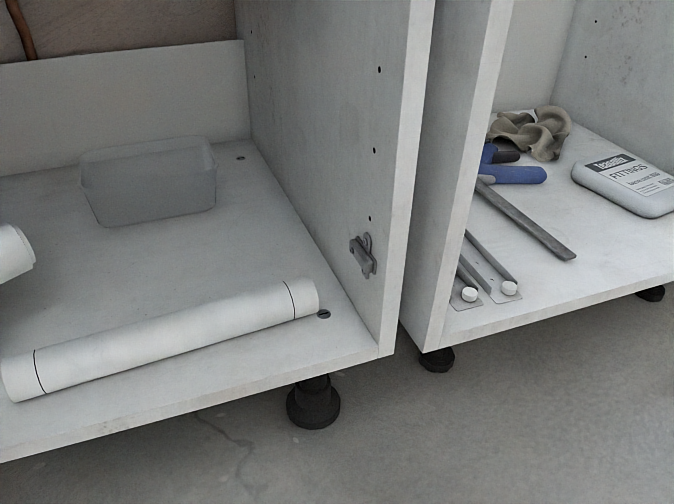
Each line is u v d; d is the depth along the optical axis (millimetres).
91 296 541
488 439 602
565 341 733
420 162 441
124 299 538
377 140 399
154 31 770
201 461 572
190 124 819
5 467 556
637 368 692
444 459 580
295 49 545
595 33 911
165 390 445
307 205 626
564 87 1006
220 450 584
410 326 520
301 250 614
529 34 940
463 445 595
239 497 539
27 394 416
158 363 469
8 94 696
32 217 663
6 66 675
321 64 480
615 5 860
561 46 982
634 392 659
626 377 679
